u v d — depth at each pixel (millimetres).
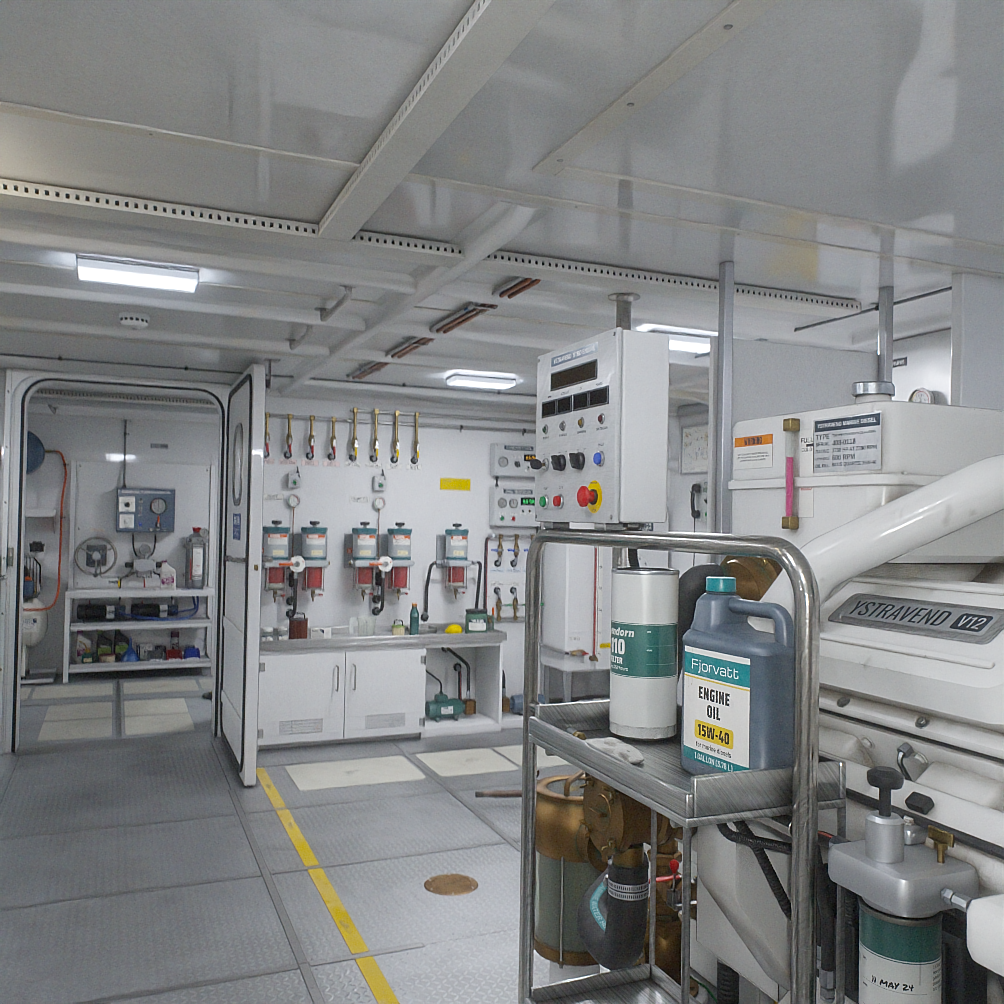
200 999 2339
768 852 1646
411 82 1519
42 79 1537
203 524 7372
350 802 3955
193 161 1878
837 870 1143
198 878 3109
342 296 3001
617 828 1722
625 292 2880
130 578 7158
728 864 1635
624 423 1657
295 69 1483
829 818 1328
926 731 1270
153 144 1796
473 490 5667
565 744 1463
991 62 1425
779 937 1654
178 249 2492
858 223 2165
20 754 4640
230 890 3014
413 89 1528
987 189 1956
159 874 3138
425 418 5549
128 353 4159
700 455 5543
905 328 3208
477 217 2189
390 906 2910
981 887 1101
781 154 1787
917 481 1435
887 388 1613
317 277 2664
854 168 1851
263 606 5167
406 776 4359
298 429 5250
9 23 1364
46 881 3067
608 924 1785
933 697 1251
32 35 1397
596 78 1493
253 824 3656
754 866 1634
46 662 6944
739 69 1456
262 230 2199
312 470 5280
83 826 3604
